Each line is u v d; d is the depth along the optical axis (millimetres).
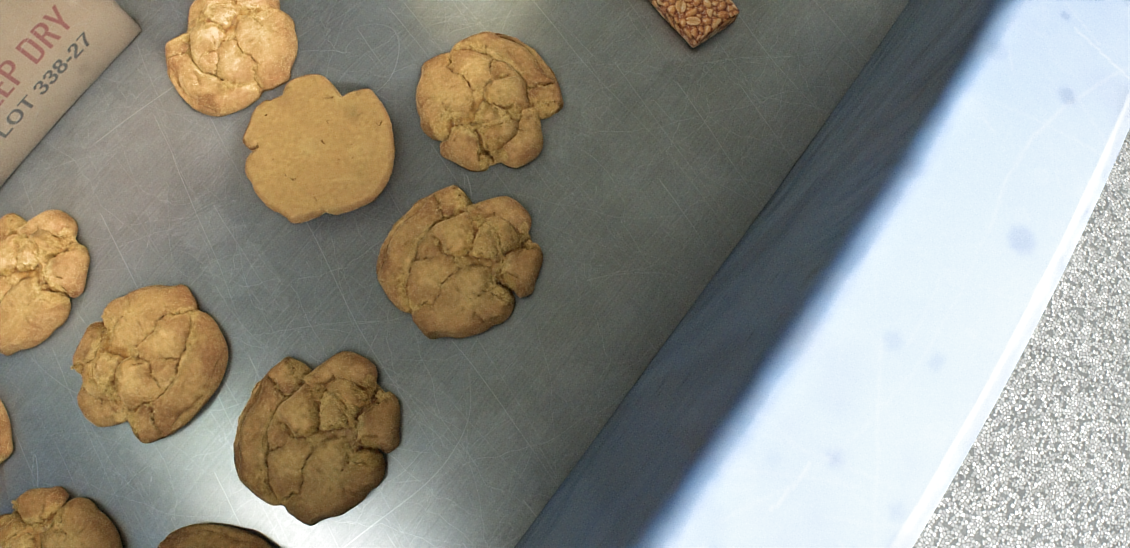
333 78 468
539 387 410
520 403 408
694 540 91
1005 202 104
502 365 414
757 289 161
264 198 416
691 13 464
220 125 459
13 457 397
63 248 424
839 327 98
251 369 413
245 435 388
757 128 457
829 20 480
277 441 384
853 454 93
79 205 443
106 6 438
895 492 92
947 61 121
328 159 423
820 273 104
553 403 408
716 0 467
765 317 121
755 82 466
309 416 381
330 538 387
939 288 100
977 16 121
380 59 472
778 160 450
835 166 188
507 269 412
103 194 445
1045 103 108
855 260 102
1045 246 102
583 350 416
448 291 408
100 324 413
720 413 99
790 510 91
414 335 419
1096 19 113
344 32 478
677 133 456
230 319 422
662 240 435
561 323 421
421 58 472
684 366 197
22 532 366
